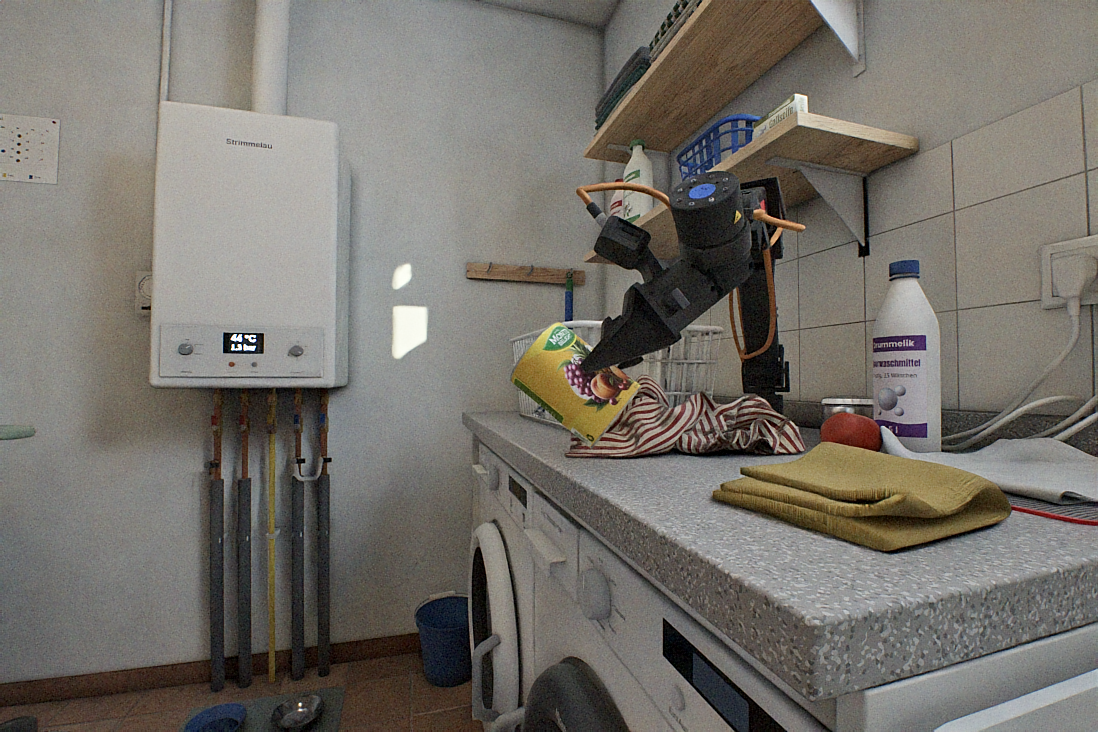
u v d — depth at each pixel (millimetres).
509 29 1866
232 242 1269
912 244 751
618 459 577
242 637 1489
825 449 416
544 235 1890
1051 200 580
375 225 1707
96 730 1284
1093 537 282
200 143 1251
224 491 1553
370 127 1708
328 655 1568
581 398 414
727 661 310
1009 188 624
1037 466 477
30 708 1360
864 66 831
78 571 1431
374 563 1683
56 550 1416
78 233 1449
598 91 1971
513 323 1847
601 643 520
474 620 1221
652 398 695
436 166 1774
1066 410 566
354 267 1684
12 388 1393
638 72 1193
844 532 287
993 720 197
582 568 567
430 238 1762
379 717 1373
